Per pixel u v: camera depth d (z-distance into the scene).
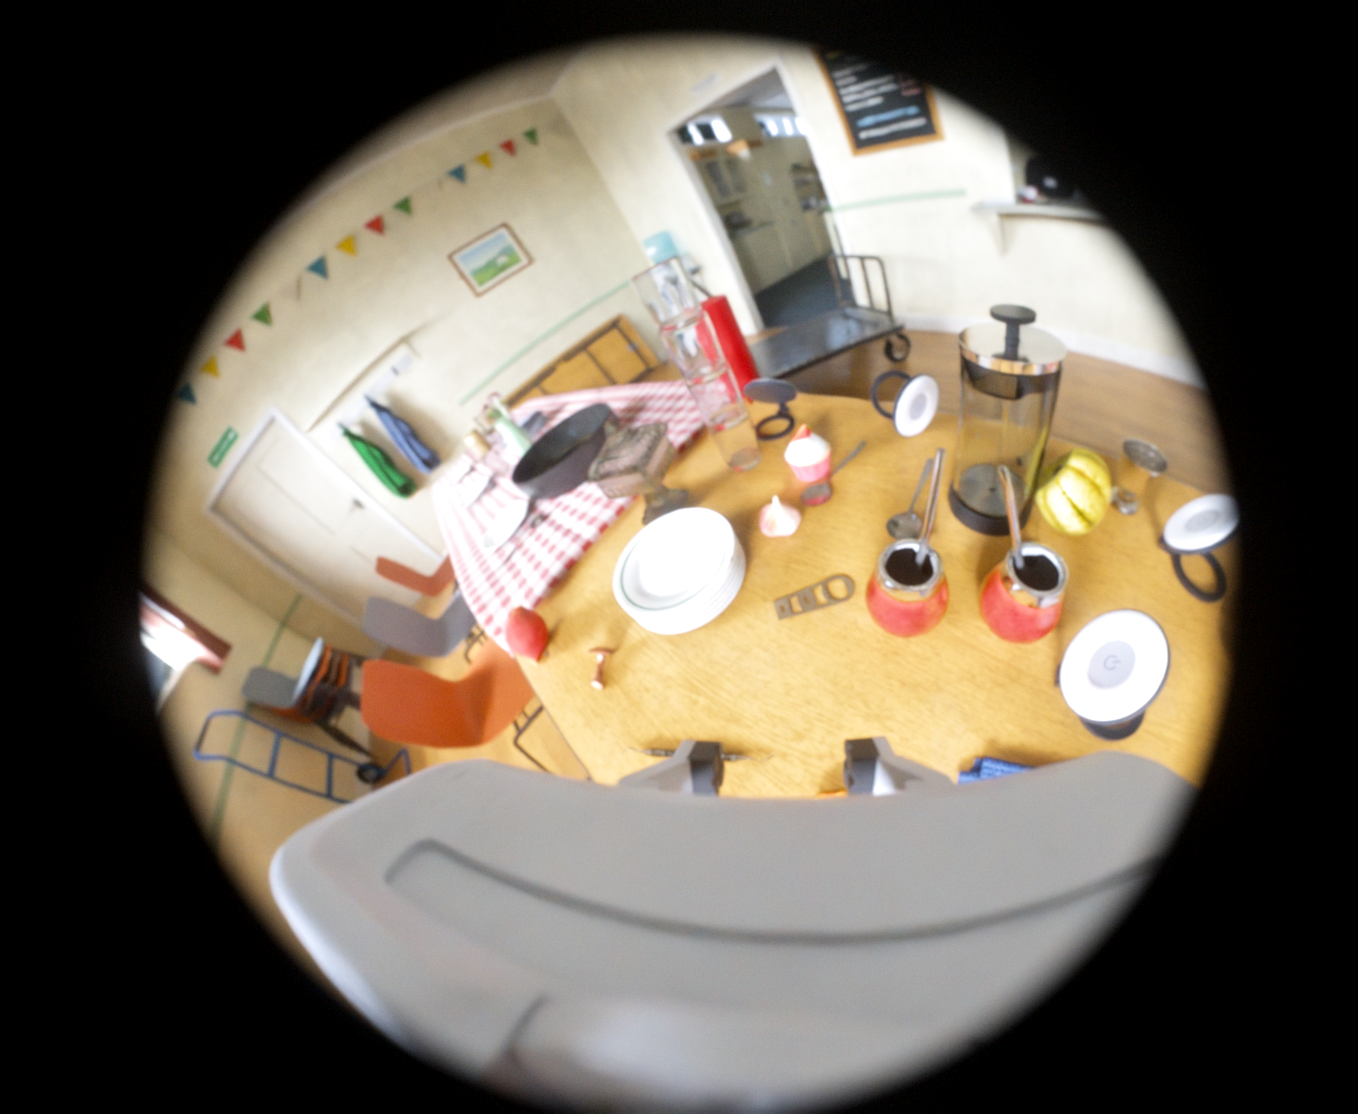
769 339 2.033
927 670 0.298
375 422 2.054
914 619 0.281
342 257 1.296
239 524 1.514
